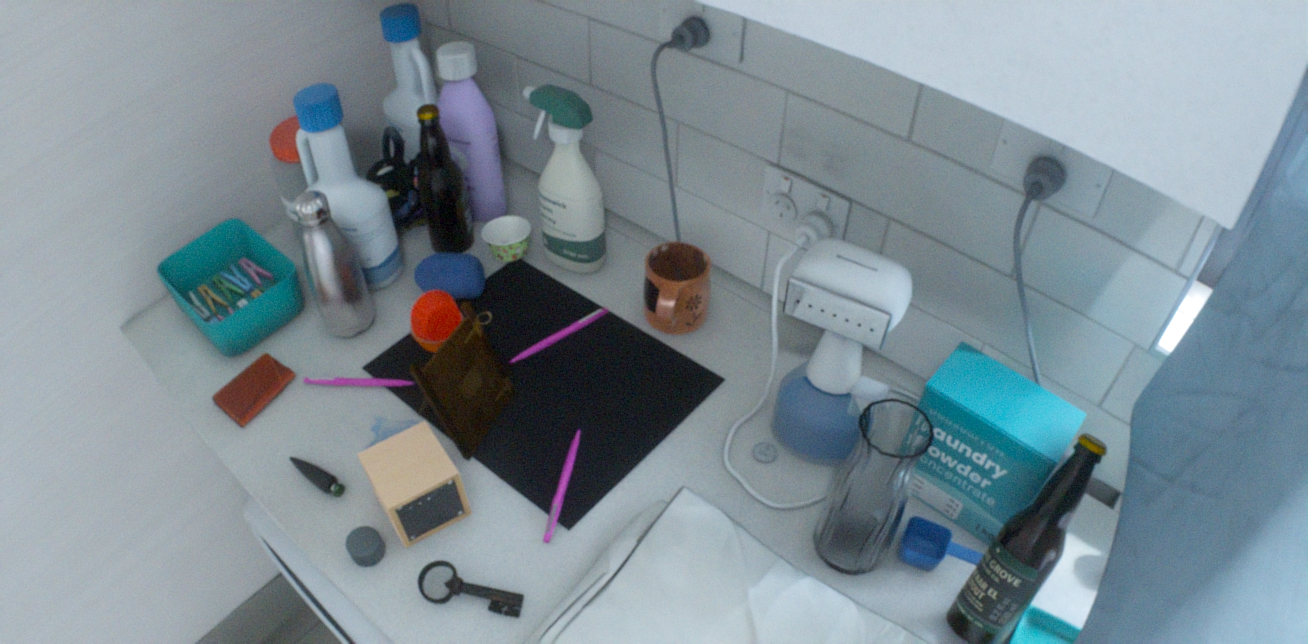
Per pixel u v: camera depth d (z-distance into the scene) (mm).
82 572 1183
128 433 1161
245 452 918
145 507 1253
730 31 870
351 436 938
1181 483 568
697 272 1060
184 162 1034
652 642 751
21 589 1078
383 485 795
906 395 980
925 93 768
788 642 726
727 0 465
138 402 1154
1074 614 778
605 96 1081
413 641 767
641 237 1186
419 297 994
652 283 1004
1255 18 271
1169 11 300
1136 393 792
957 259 862
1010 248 806
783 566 781
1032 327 843
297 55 1095
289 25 1057
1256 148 305
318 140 958
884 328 709
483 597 794
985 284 855
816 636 724
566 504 876
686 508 818
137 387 1140
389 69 1243
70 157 881
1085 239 738
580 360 1019
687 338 1049
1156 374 682
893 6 397
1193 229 648
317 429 944
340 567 820
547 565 829
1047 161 700
